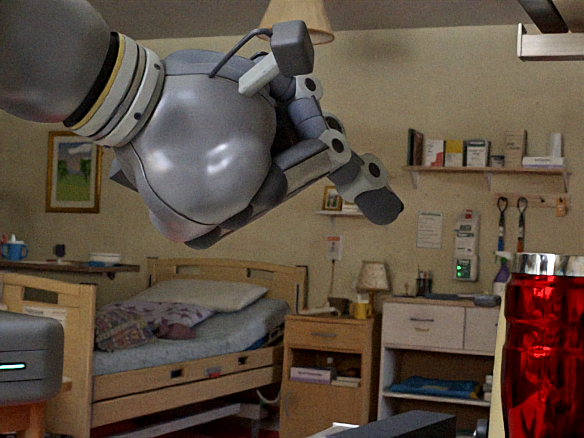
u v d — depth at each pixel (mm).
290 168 546
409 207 5526
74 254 6384
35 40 478
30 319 941
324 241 5715
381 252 5579
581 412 708
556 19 949
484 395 5000
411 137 5398
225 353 4923
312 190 5757
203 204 530
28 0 476
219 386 4760
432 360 5407
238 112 527
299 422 5213
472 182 5393
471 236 5298
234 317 5305
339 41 5728
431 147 5345
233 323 5201
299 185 599
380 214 649
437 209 5463
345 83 5703
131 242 6219
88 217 6353
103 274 4498
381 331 5343
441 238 5446
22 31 474
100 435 5338
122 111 516
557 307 709
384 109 5606
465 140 5320
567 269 713
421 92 5525
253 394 5851
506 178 5321
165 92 526
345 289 5654
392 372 5322
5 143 6641
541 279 719
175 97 525
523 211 5232
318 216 5736
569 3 879
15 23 471
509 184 5314
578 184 5171
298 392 5222
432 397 5061
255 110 534
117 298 6244
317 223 5736
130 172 566
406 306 5116
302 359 5474
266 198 534
